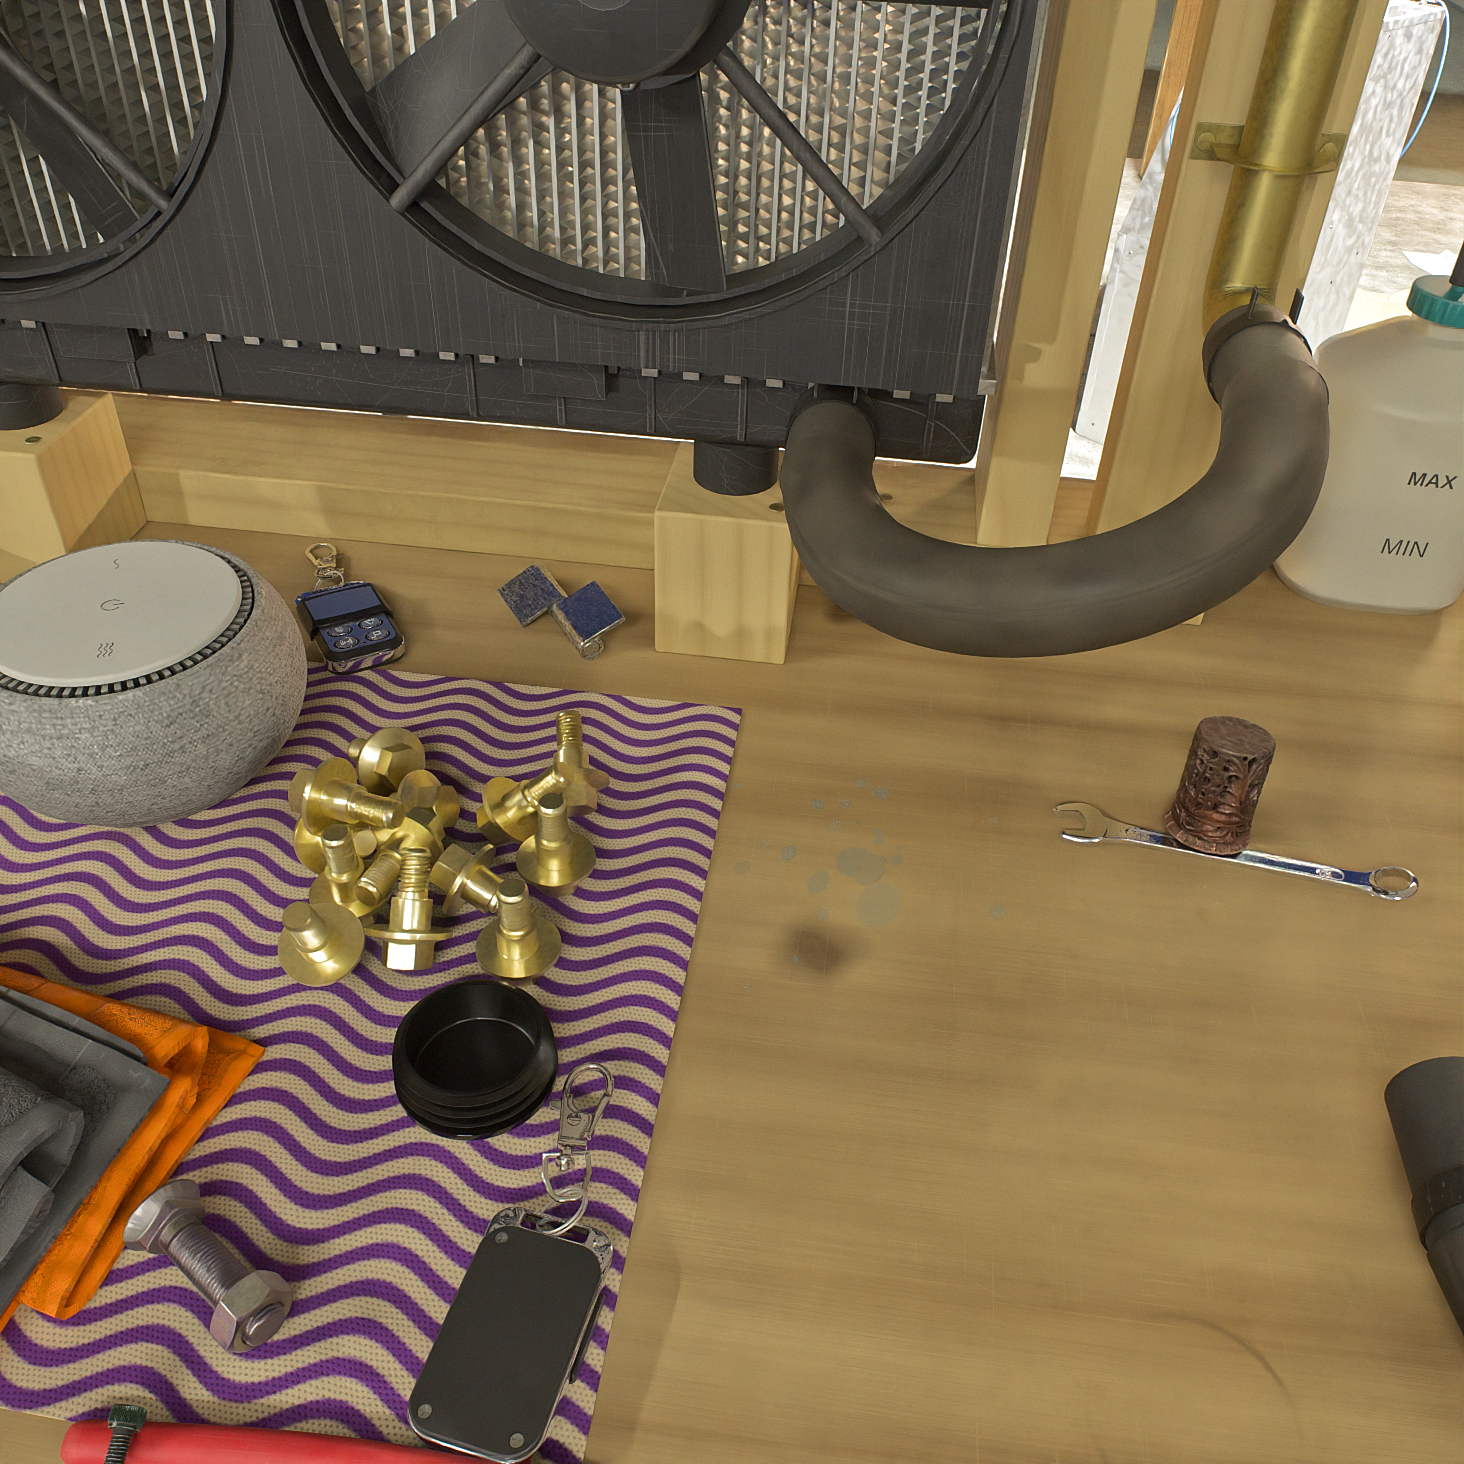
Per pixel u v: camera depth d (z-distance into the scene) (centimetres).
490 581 73.8
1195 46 57.1
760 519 63.1
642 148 53.4
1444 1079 43.9
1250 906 55.6
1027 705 66.2
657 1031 49.3
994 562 45.4
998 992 51.5
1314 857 58.1
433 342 57.6
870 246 52.1
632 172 57.5
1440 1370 39.9
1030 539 70.5
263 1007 49.6
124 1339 39.4
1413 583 72.1
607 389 61.4
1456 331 66.9
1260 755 54.9
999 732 64.4
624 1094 47.0
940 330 54.1
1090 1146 46.1
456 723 63.4
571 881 53.2
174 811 54.5
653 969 51.7
